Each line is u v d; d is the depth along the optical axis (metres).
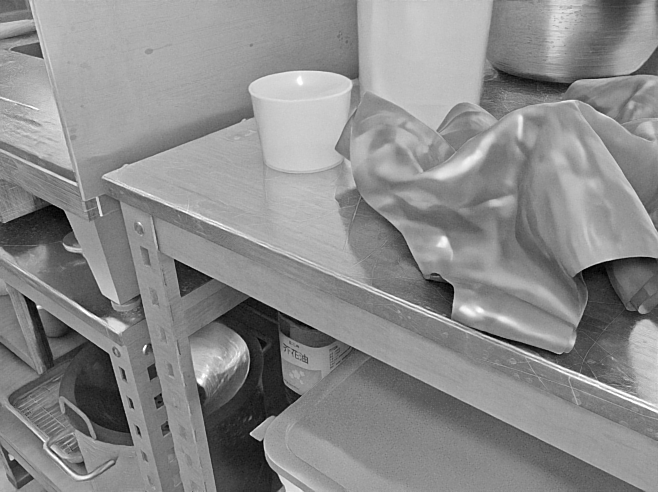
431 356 0.330
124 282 0.550
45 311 1.283
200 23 0.512
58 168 0.486
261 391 0.874
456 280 0.283
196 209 0.408
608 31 0.555
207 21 0.517
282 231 0.378
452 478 0.519
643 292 0.282
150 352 0.583
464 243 0.334
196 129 0.543
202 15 0.511
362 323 0.355
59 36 0.426
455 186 0.306
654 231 0.258
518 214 0.305
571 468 0.524
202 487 0.606
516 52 0.603
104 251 0.519
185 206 0.412
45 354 1.248
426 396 0.602
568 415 0.288
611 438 0.278
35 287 0.630
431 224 0.340
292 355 1.048
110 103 0.471
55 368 1.180
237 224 0.388
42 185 0.519
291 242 0.367
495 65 0.647
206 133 0.553
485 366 0.308
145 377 0.592
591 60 0.580
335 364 1.044
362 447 0.551
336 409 0.591
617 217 0.254
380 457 0.541
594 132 0.278
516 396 0.303
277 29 0.581
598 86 0.431
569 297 0.283
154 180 0.450
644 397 0.251
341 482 0.519
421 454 0.542
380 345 0.353
